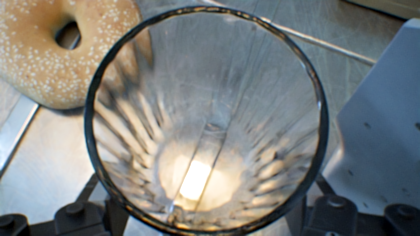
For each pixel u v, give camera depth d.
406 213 0.093
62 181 0.186
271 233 0.181
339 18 0.222
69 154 0.190
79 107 0.199
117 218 0.118
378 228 0.098
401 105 0.086
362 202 0.145
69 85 0.175
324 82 0.208
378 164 0.114
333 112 0.202
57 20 0.196
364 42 0.217
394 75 0.082
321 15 0.222
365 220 0.102
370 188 0.130
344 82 0.208
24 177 0.186
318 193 0.109
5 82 0.202
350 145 0.124
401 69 0.078
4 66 0.176
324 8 0.224
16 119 0.192
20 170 0.187
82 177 0.187
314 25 0.220
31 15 0.185
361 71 0.211
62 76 0.174
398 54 0.076
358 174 0.132
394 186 0.112
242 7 0.222
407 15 0.216
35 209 0.181
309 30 0.218
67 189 0.185
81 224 0.095
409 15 0.215
